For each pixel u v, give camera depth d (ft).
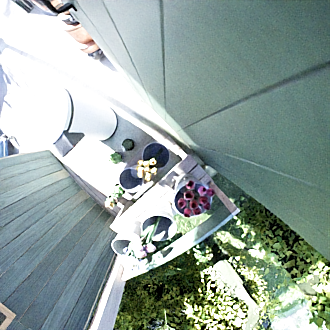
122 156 3.733
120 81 3.504
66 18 1.418
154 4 0.218
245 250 4.341
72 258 2.228
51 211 2.698
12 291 0.708
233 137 0.702
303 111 0.182
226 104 0.491
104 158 4.078
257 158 0.610
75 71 3.408
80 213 3.507
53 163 3.908
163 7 0.217
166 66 0.608
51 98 1.526
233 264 3.335
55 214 2.743
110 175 4.199
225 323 1.741
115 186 3.129
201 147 2.024
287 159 0.363
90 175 4.239
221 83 0.397
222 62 0.299
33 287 1.050
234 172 1.358
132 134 3.872
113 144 3.963
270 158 0.482
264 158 0.536
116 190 3.126
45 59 3.212
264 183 0.752
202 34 0.247
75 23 1.658
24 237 1.614
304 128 0.209
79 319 1.136
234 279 2.458
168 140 3.365
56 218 2.686
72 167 4.229
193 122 1.209
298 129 0.232
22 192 2.226
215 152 1.446
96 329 0.826
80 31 1.919
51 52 3.144
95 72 3.431
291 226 0.691
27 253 1.442
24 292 0.855
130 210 2.769
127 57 0.913
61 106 1.565
